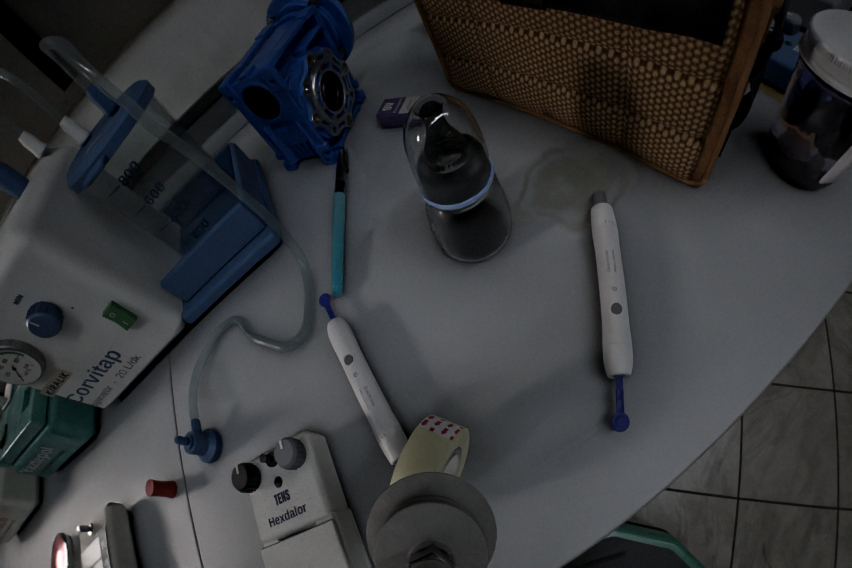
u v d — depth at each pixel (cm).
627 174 23.3
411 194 29.8
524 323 22.1
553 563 16.0
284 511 19.8
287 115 30.2
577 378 19.6
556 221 24.1
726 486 72.9
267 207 33.7
